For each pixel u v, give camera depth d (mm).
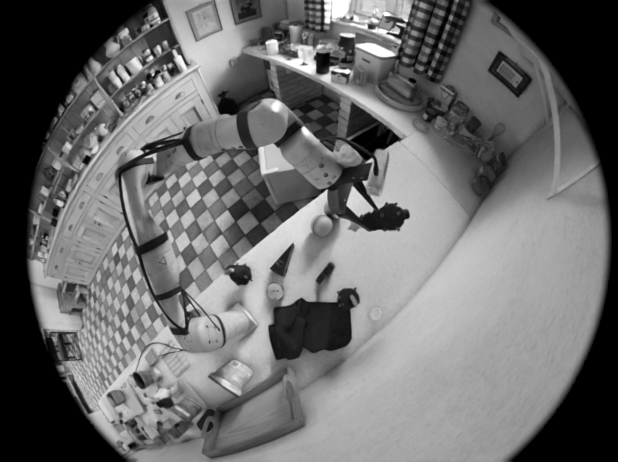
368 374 447
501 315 230
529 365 101
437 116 956
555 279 140
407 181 848
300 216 801
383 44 925
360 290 730
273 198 1508
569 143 166
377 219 525
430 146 913
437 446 111
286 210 1637
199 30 783
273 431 338
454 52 601
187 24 635
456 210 818
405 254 765
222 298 717
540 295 160
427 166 876
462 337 288
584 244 88
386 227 531
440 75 800
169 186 1719
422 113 990
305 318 690
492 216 581
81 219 933
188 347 360
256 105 261
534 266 214
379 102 996
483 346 216
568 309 84
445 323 384
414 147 905
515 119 595
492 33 265
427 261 757
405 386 295
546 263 181
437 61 698
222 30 941
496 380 136
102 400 371
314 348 651
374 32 859
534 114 436
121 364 1164
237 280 621
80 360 969
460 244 710
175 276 351
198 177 1734
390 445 166
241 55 1377
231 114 1872
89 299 1331
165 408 518
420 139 923
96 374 996
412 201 824
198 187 1704
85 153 703
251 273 743
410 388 278
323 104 1981
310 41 1124
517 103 504
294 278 741
